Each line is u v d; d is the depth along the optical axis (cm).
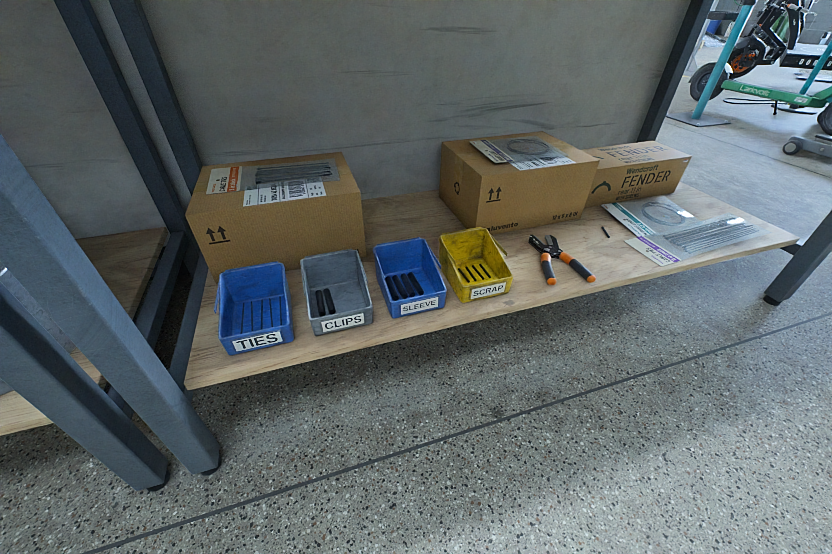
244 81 79.9
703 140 200.3
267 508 56.6
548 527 54.9
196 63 75.5
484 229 73.7
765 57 331.8
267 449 63.9
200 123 82.1
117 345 39.8
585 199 88.6
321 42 80.1
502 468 61.7
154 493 58.2
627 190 97.8
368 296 61.1
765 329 87.7
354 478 60.2
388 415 69.2
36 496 57.7
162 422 49.1
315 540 53.4
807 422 68.7
